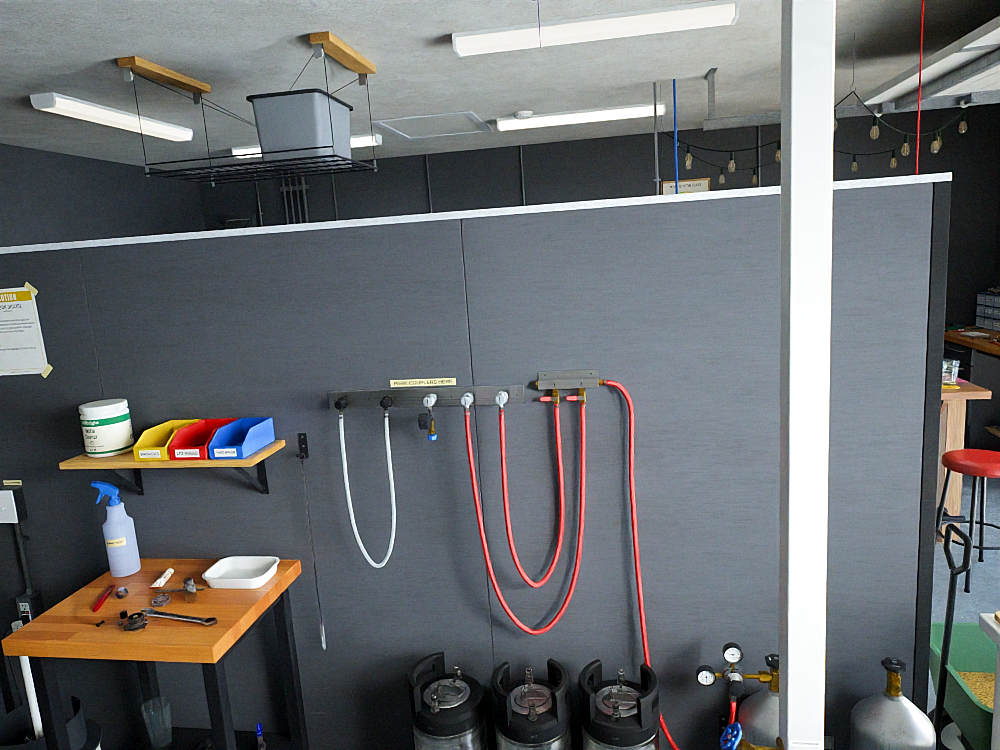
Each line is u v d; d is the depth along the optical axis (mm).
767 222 1819
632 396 1960
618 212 1874
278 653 2307
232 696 2369
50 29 2704
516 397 2011
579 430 2002
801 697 1157
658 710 1902
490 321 1986
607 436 1992
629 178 6438
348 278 2030
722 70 4127
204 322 2130
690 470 1972
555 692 1895
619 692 1974
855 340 1837
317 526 2196
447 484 2099
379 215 6880
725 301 1872
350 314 2050
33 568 2405
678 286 1885
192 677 2381
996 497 4603
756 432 1923
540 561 2096
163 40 2921
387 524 2156
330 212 6955
